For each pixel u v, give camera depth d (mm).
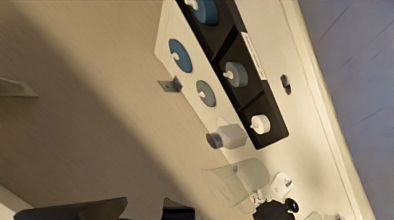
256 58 357
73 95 434
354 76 259
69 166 420
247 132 467
